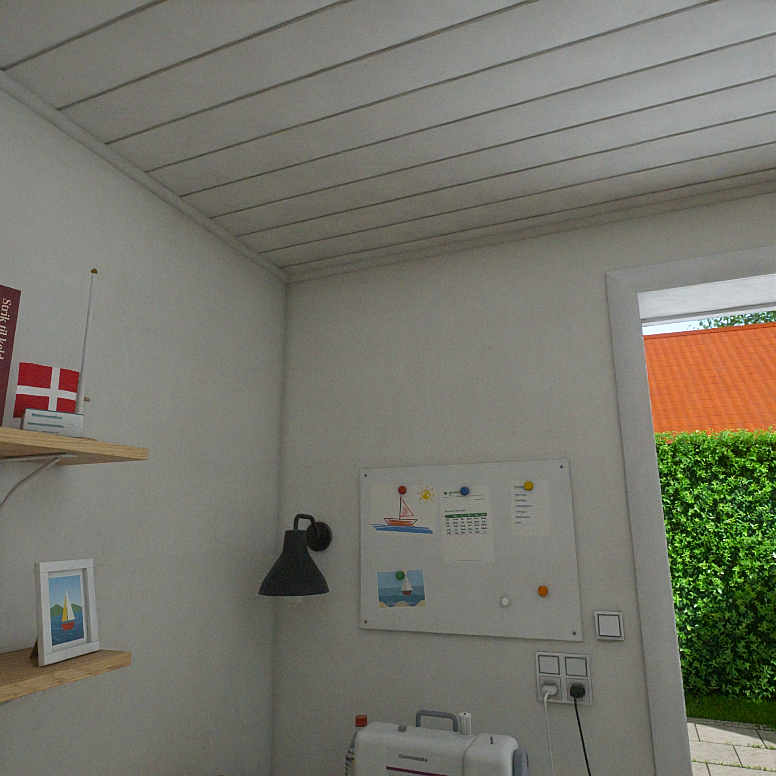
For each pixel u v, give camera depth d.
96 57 1.080
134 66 1.102
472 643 1.563
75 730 1.143
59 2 0.966
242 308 1.793
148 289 1.436
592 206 1.610
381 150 1.359
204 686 1.485
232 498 1.661
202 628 1.498
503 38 1.048
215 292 1.678
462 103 1.210
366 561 1.712
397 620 1.641
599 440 1.547
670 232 1.588
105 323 1.304
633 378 1.533
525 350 1.674
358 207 1.613
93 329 1.273
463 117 1.252
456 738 1.255
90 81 1.138
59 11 0.983
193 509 1.509
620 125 1.283
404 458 1.746
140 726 1.289
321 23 1.013
